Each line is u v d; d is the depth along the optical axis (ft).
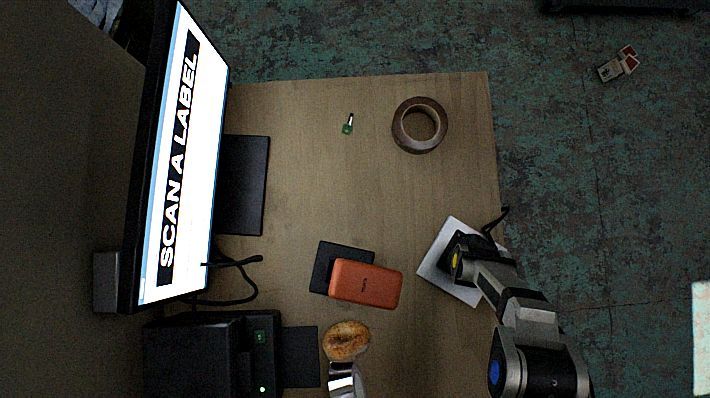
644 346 5.382
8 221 1.510
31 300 1.604
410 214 2.760
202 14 6.058
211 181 2.301
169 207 1.797
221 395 2.103
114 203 2.294
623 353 5.375
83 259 1.981
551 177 5.695
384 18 6.017
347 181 2.792
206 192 2.235
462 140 2.820
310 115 2.852
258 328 2.404
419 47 5.953
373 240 2.740
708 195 5.640
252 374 2.231
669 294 5.468
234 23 6.032
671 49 5.934
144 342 2.140
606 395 5.306
